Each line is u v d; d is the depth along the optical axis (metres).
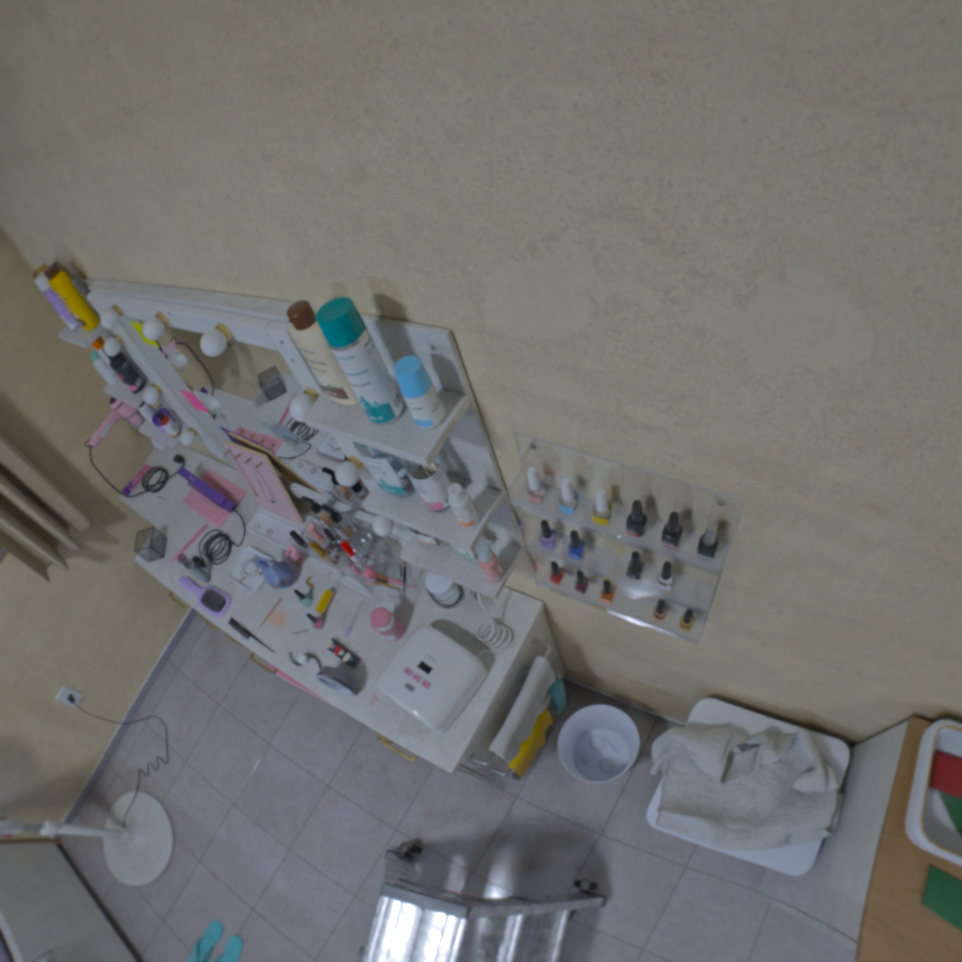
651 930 1.413
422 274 0.657
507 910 1.089
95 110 0.647
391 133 0.502
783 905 1.107
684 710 1.638
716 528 0.722
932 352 0.391
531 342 0.665
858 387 0.469
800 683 1.067
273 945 1.573
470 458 0.947
